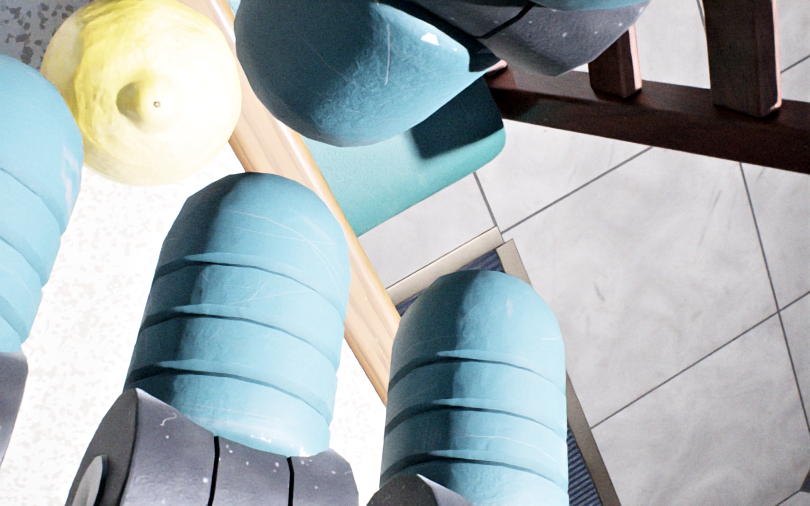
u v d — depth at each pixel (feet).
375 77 0.346
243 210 0.361
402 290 4.183
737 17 1.617
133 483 0.282
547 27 0.306
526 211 4.280
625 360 4.781
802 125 1.587
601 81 2.031
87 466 0.335
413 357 0.411
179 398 0.316
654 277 4.666
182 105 0.897
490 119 2.317
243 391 0.319
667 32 4.221
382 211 2.291
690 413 5.065
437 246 4.181
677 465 5.163
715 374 5.032
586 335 4.640
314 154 2.158
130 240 1.196
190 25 0.946
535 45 0.316
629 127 1.971
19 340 0.308
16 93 0.324
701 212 4.631
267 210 0.362
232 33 1.154
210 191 0.374
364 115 0.372
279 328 0.339
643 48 4.206
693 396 5.030
